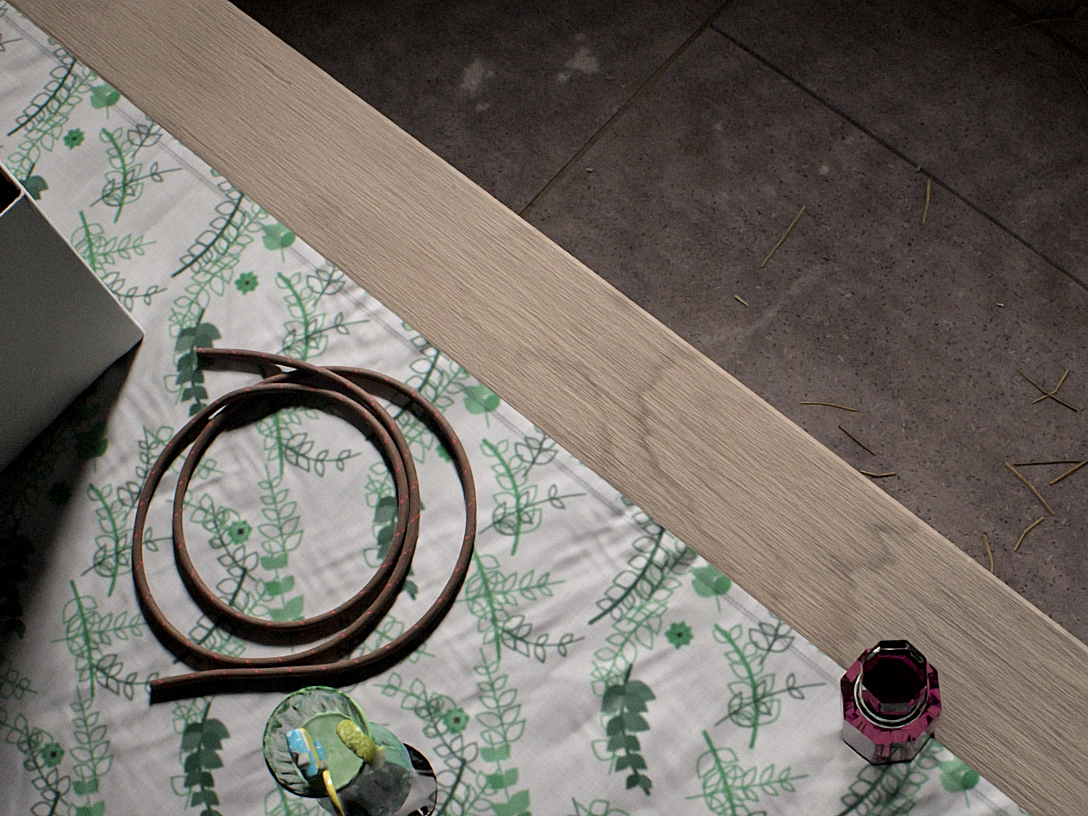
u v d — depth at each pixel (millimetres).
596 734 891
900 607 910
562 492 923
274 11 1891
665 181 1831
